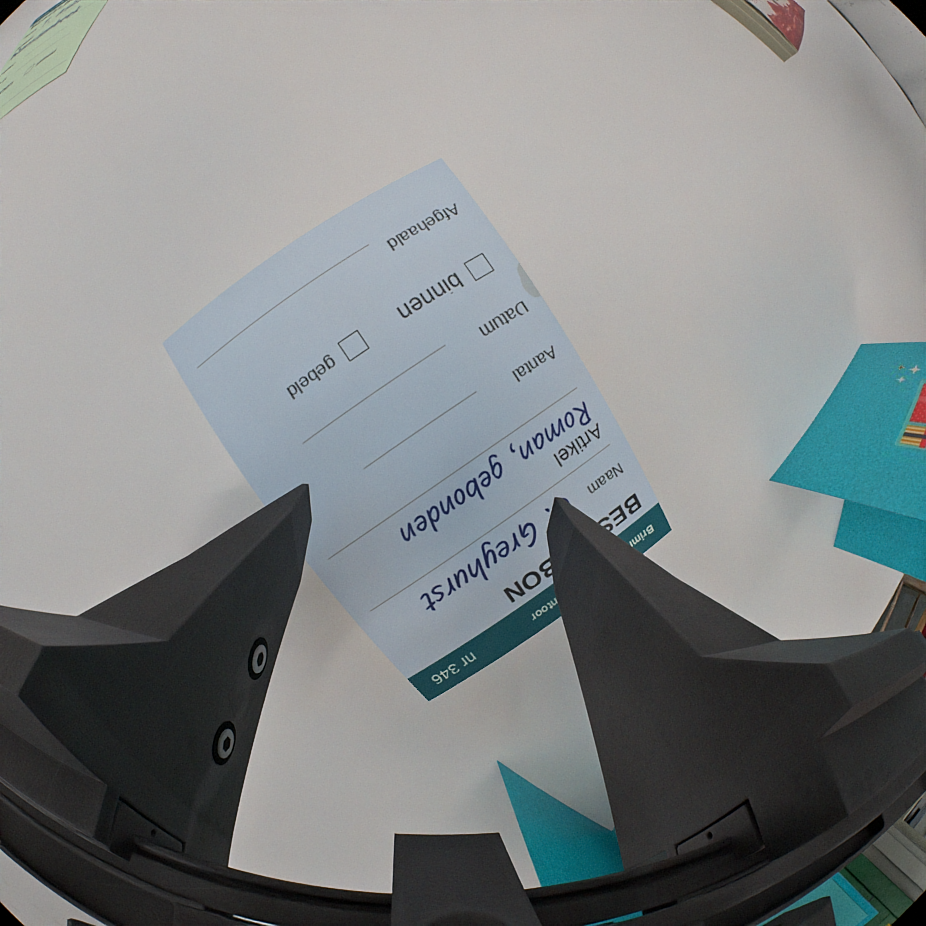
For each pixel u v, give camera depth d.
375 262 0.125
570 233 0.132
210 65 0.103
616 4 0.119
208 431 0.124
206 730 0.052
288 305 0.123
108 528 0.122
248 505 0.129
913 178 0.162
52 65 0.077
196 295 0.118
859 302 0.156
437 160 0.122
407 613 0.140
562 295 0.135
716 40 0.127
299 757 0.143
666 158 0.133
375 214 0.122
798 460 0.149
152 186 0.109
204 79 0.104
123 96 0.097
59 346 0.111
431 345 0.130
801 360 0.153
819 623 0.176
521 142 0.126
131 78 0.096
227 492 0.128
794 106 0.138
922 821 0.931
